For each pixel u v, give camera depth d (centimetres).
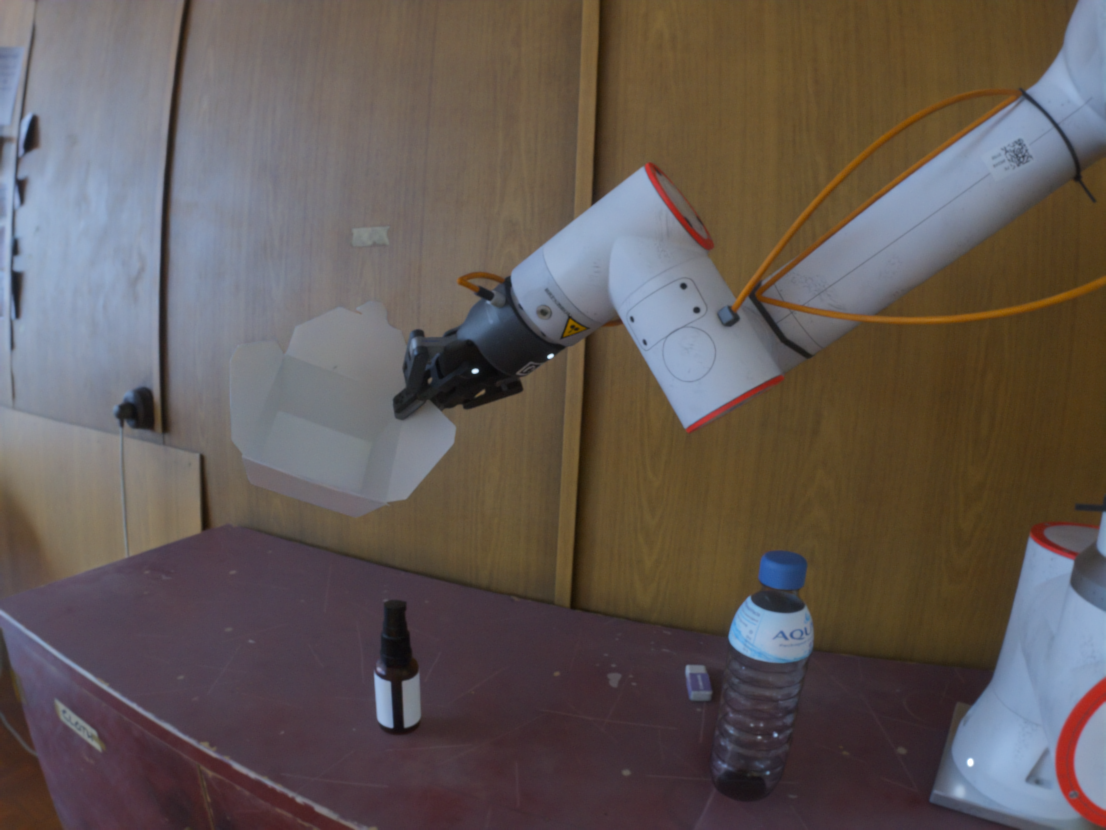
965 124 57.3
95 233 112.7
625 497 76.9
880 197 41.3
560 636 71.4
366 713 53.8
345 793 42.8
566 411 77.2
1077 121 34.1
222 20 93.9
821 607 69.3
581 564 80.1
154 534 111.6
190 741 46.1
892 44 58.9
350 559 90.7
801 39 62.5
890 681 60.1
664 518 75.4
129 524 114.9
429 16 79.1
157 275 103.6
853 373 65.4
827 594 68.9
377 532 91.7
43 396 127.7
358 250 87.3
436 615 75.0
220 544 91.4
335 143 87.0
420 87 80.8
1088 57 29.1
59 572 129.3
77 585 70.7
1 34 128.9
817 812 41.6
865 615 67.4
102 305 113.6
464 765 47.7
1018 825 35.9
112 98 107.7
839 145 62.8
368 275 87.1
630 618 78.4
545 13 73.1
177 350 104.9
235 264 97.0
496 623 74.0
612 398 76.1
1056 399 57.1
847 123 62.2
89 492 120.6
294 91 89.0
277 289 93.9
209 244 99.0
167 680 54.2
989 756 39.9
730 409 43.2
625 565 77.9
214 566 83.0
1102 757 24.2
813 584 69.4
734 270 69.0
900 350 63.2
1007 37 53.8
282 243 92.6
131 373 111.4
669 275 41.7
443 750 49.5
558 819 41.9
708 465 72.7
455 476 85.4
